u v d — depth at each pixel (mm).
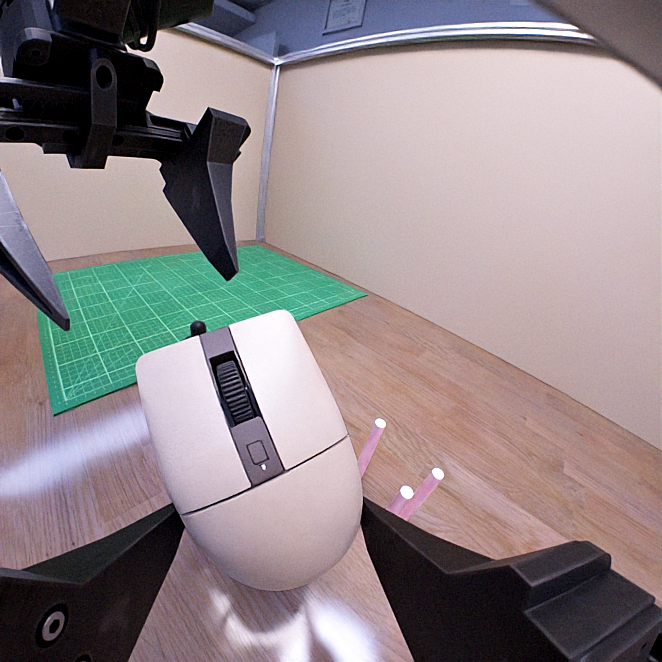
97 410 235
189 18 111
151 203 622
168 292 471
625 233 310
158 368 78
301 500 74
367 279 670
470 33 339
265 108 705
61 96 68
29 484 158
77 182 477
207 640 118
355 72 517
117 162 518
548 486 254
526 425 340
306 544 73
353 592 157
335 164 633
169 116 547
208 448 71
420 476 250
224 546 68
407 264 584
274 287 577
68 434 205
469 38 352
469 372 433
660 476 276
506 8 719
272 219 859
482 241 465
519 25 290
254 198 840
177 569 147
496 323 488
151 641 109
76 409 229
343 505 82
